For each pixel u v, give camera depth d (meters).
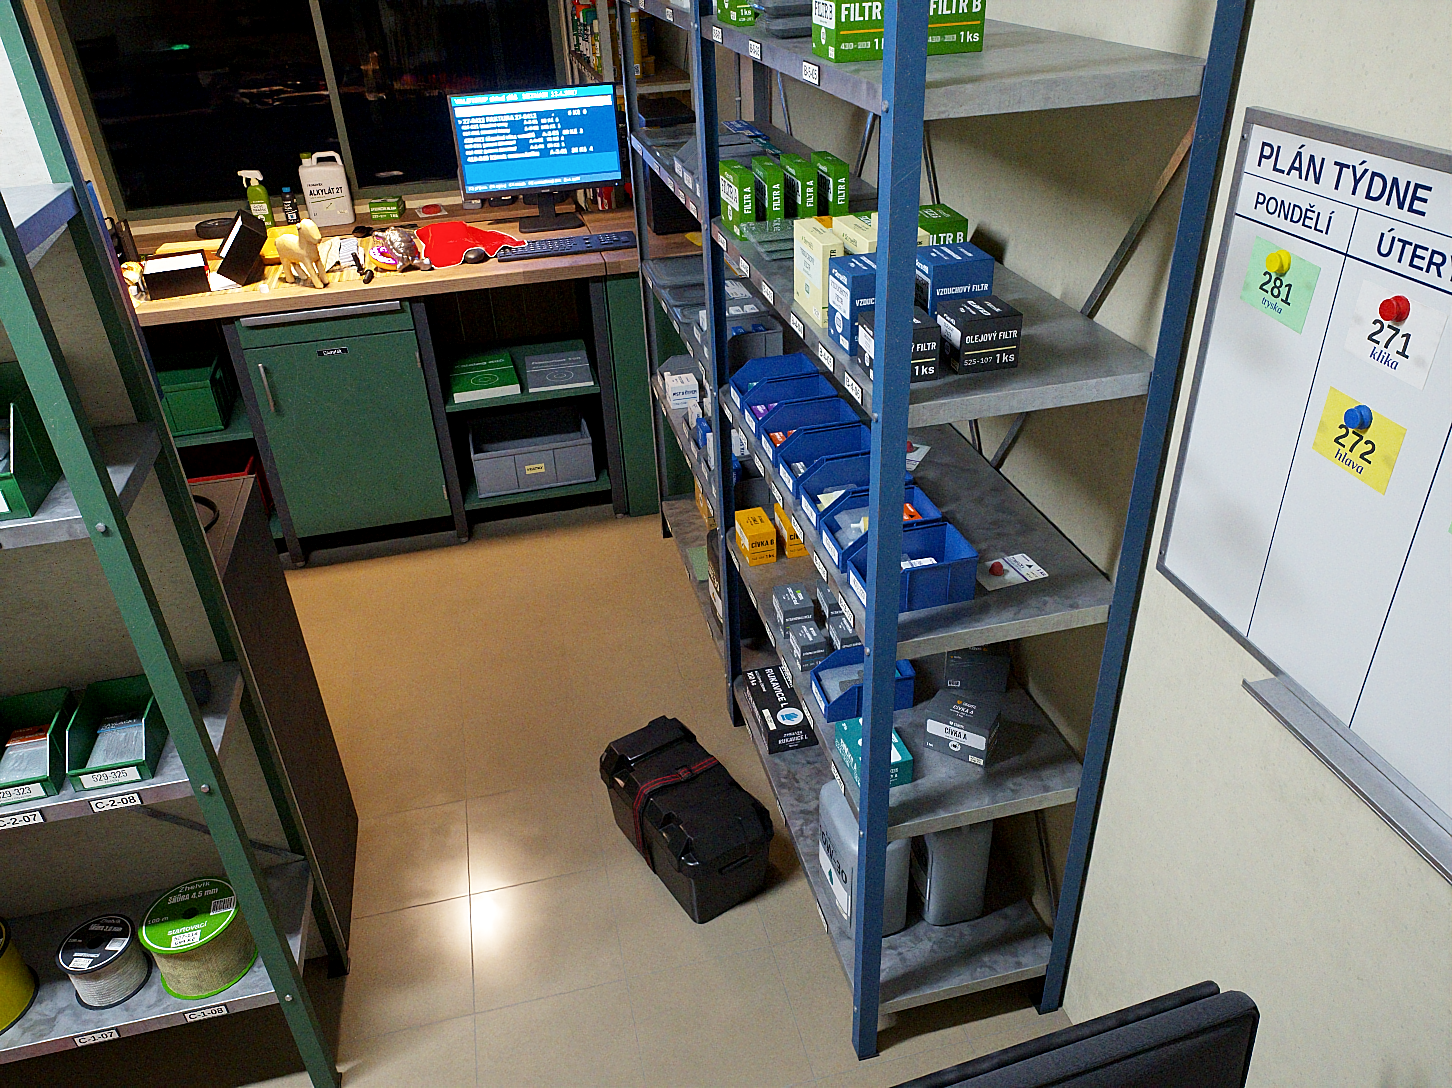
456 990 2.125
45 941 1.901
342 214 4.746
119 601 1.380
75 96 4.564
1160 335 1.332
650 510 3.740
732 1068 1.958
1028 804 1.723
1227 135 1.225
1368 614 1.111
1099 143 1.475
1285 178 1.130
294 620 2.206
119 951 1.759
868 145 2.324
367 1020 2.076
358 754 2.738
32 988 1.810
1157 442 1.414
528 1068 1.975
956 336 1.365
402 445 3.393
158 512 1.643
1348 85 1.047
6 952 1.745
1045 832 1.990
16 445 1.308
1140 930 1.702
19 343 1.200
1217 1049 1.036
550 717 2.831
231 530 1.887
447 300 3.800
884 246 1.200
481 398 3.424
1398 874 1.145
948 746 1.797
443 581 3.431
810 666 2.018
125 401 1.550
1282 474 1.204
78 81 4.557
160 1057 2.027
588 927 2.242
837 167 1.932
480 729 2.801
